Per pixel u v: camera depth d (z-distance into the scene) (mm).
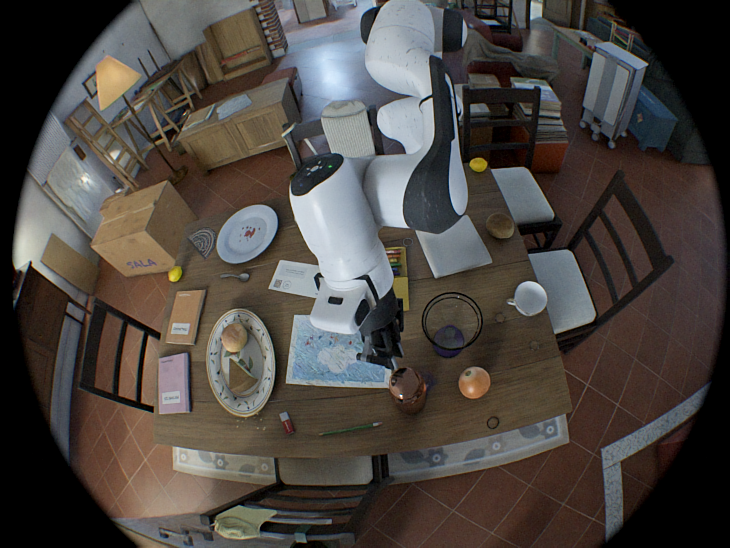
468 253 959
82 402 1699
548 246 1488
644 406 1149
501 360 785
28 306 1223
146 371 1774
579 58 3099
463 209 370
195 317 1000
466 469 1248
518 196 1398
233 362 842
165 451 1468
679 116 1665
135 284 2202
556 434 1230
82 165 2099
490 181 1096
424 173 338
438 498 1204
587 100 1954
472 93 1208
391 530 1150
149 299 2086
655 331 1332
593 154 2095
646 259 1567
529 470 1179
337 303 387
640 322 1390
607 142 2151
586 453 1137
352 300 382
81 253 2243
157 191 1922
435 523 1136
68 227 2058
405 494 1241
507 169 1504
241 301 1013
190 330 977
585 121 2223
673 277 1450
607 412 1211
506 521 1066
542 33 3655
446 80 372
